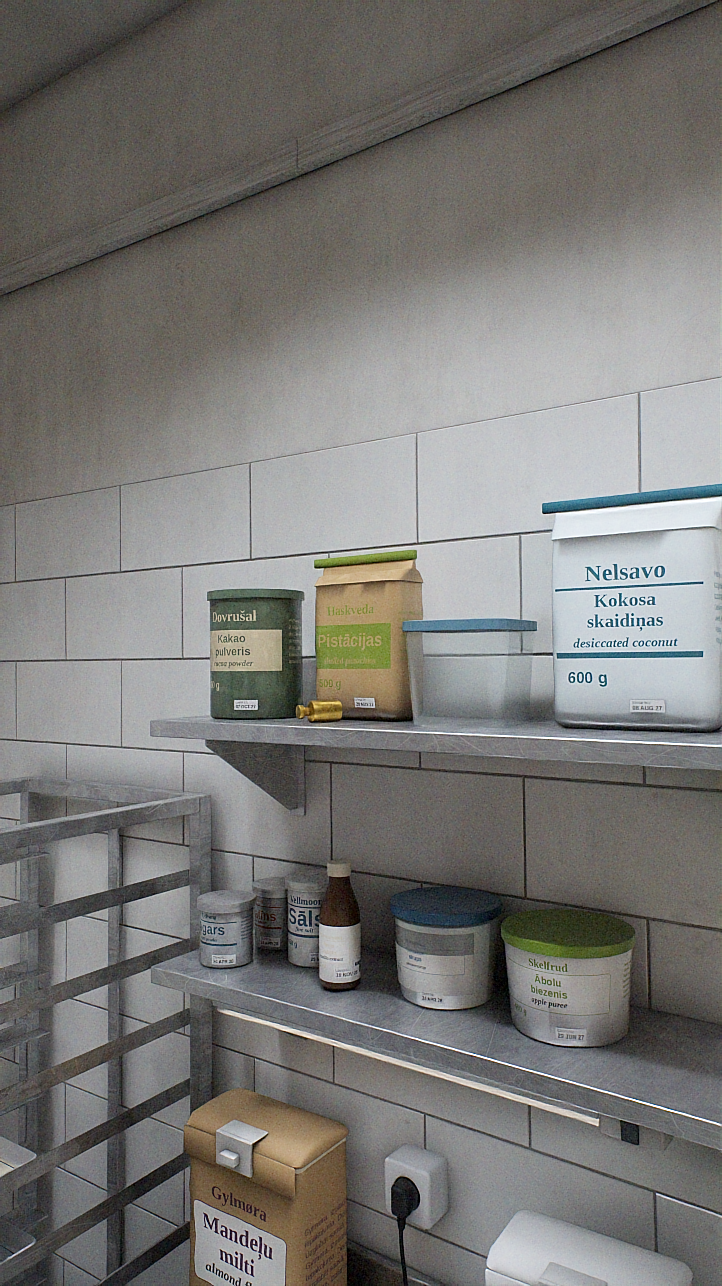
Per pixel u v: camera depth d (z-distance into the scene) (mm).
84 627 1637
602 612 962
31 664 1726
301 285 1357
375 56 1283
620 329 1077
